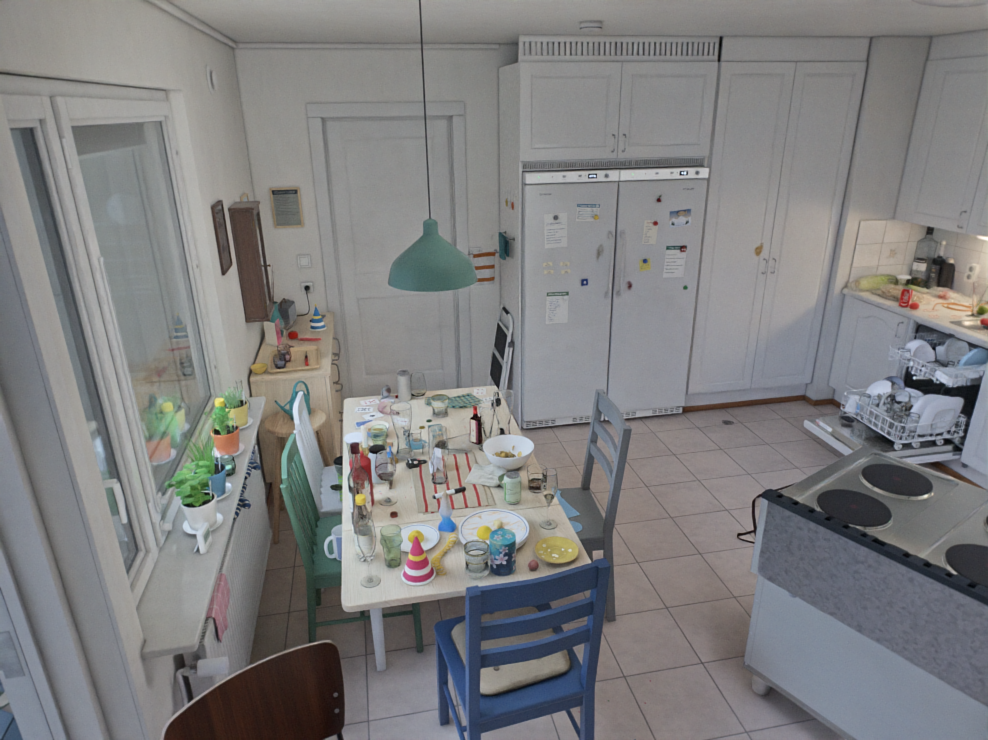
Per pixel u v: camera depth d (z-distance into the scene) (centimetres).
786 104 427.7
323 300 474.9
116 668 163.1
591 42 393.3
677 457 438.2
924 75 431.4
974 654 183.2
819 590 217.8
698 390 492.9
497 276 493.6
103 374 181.5
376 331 498.7
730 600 311.3
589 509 300.7
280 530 367.7
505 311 476.8
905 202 455.0
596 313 448.5
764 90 421.7
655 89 408.2
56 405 137.7
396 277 238.0
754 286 471.2
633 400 478.7
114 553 163.5
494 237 482.6
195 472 239.8
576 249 429.5
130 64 208.8
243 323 363.9
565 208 418.4
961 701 194.4
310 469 295.5
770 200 449.5
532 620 185.9
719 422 485.7
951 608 185.3
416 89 437.1
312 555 272.2
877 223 464.1
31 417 137.5
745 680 268.0
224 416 270.9
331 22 319.5
